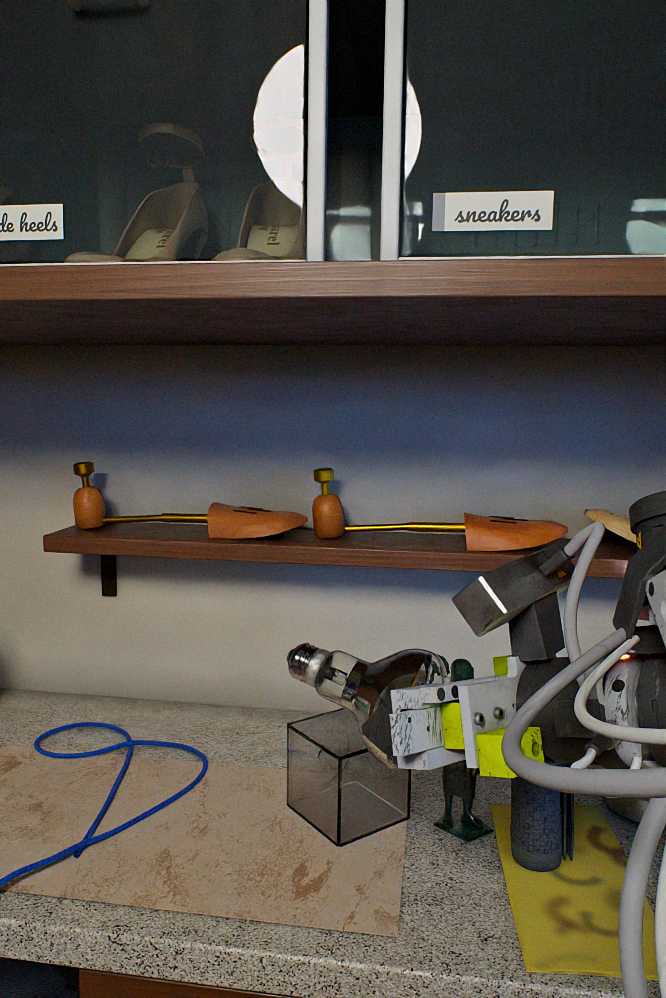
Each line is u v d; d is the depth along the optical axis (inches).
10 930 20.21
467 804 25.09
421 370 31.71
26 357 34.27
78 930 19.92
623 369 30.50
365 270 17.51
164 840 23.91
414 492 32.39
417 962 18.90
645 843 8.47
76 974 29.17
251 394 32.92
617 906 21.01
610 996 17.93
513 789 22.83
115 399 33.88
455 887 21.88
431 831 24.75
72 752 29.79
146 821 24.98
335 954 19.14
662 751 13.96
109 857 22.97
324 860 22.99
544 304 18.22
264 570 33.83
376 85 27.71
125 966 19.81
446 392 31.67
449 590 32.69
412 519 32.55
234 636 34.44
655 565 13.71
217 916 20.50
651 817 8.60
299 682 34.25
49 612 35.69
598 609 31.84
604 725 8.68
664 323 21.92
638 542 15.31
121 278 18.40
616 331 24.46
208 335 28.16
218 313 21.06
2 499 35.32
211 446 33.49
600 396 30.77
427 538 31.21
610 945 19.48
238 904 20.91
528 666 16.51
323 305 19.02
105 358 33.71
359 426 32.39
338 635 33.70
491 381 31.34
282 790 27.12
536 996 18.19
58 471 34.73
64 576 35.34
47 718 33.09
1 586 35.90
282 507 33.35
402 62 17.36
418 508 32.45
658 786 6.38
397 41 17.27
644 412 30.59
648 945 19.41
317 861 22.93
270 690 34.51
